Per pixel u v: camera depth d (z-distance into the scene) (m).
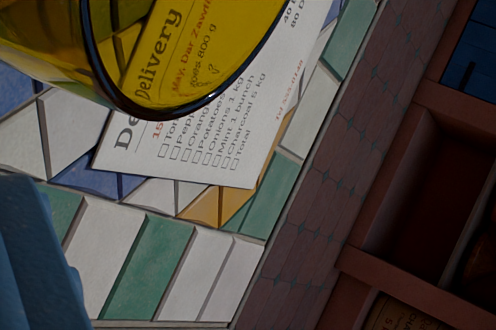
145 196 0.348
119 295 0.363
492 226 3.973
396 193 3.722
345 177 3.238
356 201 3.497
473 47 3.550
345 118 2.965
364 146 3.290
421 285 3.445
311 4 0.410
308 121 0.475
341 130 2.976
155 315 0.404
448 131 3.927
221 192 0.411
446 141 4.115
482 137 3.660
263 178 0.452
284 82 0.419
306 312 3.512
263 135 0.423
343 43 0.471
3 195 0.056
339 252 3.582
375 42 2.917
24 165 0.272
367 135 3.264
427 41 3.461
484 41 3.539
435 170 4.109
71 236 0.313
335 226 3.382
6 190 0.057
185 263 0.406
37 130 0.270
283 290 3.130
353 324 3.670
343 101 2.876
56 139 0.282
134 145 0.322
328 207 3.202
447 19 3.590
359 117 3.092
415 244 4.078
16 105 0.258
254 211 0.458
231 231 0.442
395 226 3.960
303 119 0.467
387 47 3.049
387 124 3.440
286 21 0.393
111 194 0.325
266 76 0.398
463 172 4.062
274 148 0.447
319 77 0.463
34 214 0.055
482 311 3.348
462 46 3.567
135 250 0.359
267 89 0.405
